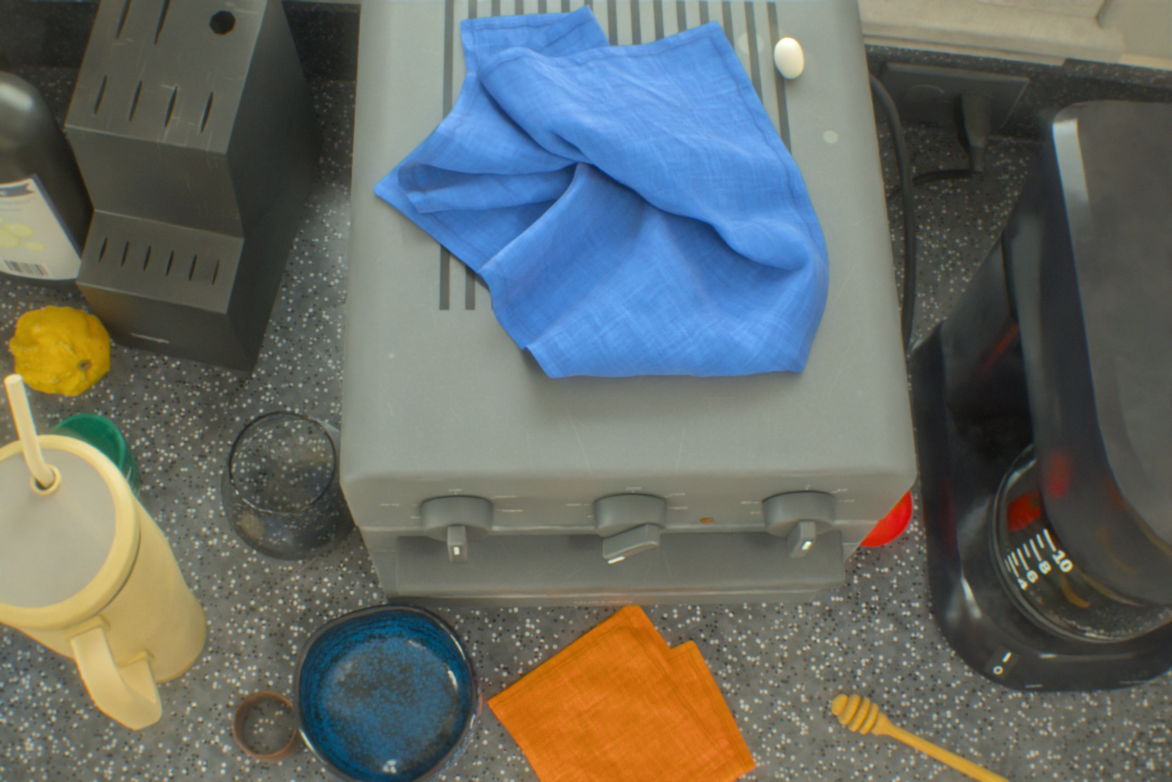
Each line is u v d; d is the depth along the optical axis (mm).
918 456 1011
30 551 819
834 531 789
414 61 770
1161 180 730
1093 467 698
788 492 719
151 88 863
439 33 777
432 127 755
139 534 734
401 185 730
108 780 921
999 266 864
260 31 870
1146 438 677
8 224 945
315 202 1080
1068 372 729
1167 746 948
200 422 1014
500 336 713
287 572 977
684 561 780
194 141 858
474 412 698
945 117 1091
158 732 934
